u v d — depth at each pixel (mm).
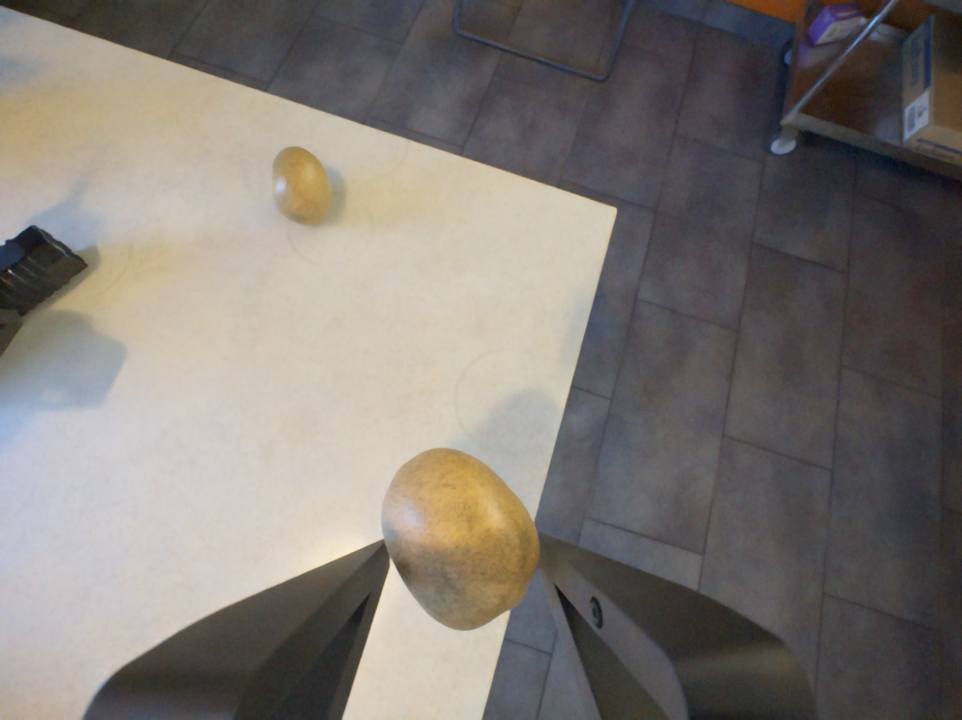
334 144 352
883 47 1325
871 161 1399
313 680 95
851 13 1240
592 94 1366
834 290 1255
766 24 1448
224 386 293
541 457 300
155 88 350
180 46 1269
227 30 1300
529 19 1425
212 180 333
